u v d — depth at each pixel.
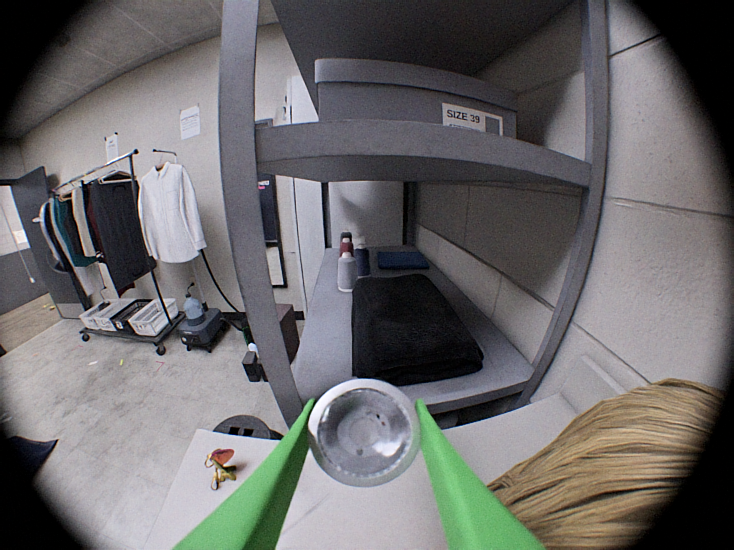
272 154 0.169
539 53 0.217
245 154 0.164
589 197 0.190
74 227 1.101
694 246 0.088
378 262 0.862
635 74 0.100
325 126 0.163
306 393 0.330
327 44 0.321
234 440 0.229
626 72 0.108
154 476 0.619
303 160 0.187
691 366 0.084
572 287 0.239
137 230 1.449
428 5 0.199
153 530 0.097
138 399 1.030
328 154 0.172
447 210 0.753
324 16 0.233
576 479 0.055
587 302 0.239
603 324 0.206
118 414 0.868
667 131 0.091
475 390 0.314
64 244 1.118
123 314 1.582
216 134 1.446
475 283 0.599
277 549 0.114
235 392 1.273
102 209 1.043
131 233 1.377
